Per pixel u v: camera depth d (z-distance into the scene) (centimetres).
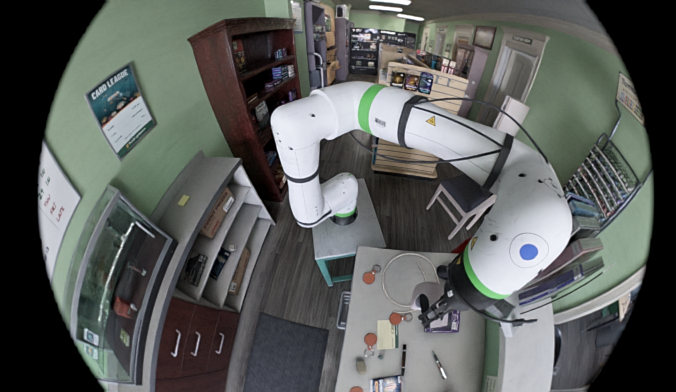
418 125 28.0
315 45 247.7
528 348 20.5
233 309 107.7
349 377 37.7
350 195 72.0
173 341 41.2
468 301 18.2
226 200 107.7
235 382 74.1
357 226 86.6
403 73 118.4
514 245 11.5
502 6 92.8
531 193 10.3
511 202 12.3
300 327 114.4
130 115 39.6
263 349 98.9
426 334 45.8
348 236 83.1
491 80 223.9
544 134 126.9
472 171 24.0
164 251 54.3
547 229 8.3
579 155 73.1
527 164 14.5
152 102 52.3
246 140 128.3
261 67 111.4
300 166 39.3
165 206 75.5
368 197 98.2
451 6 204.6
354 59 564.1
